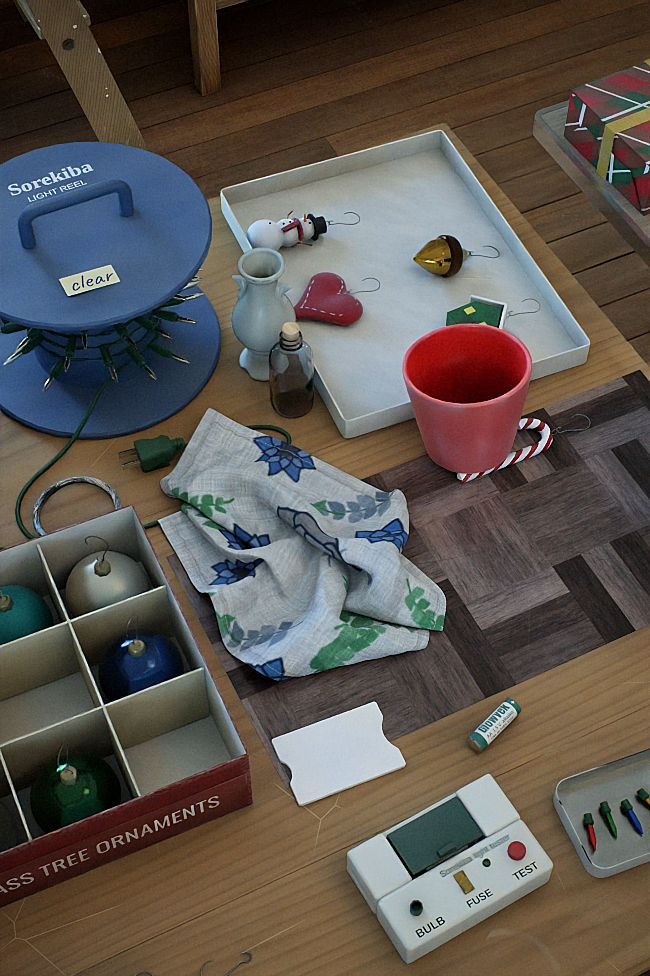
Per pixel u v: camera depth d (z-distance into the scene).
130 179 1.311
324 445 1.321
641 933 1.053
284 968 1.038
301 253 1.464
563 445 1.321
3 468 1.304
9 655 1.118
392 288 1.435
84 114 2.707
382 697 1.167
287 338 1.270
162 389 1.350
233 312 1.324
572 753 1.138
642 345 2.365
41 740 1.073
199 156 2.638
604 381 1.367
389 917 1.028
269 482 1.245
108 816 1.027
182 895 1.070
